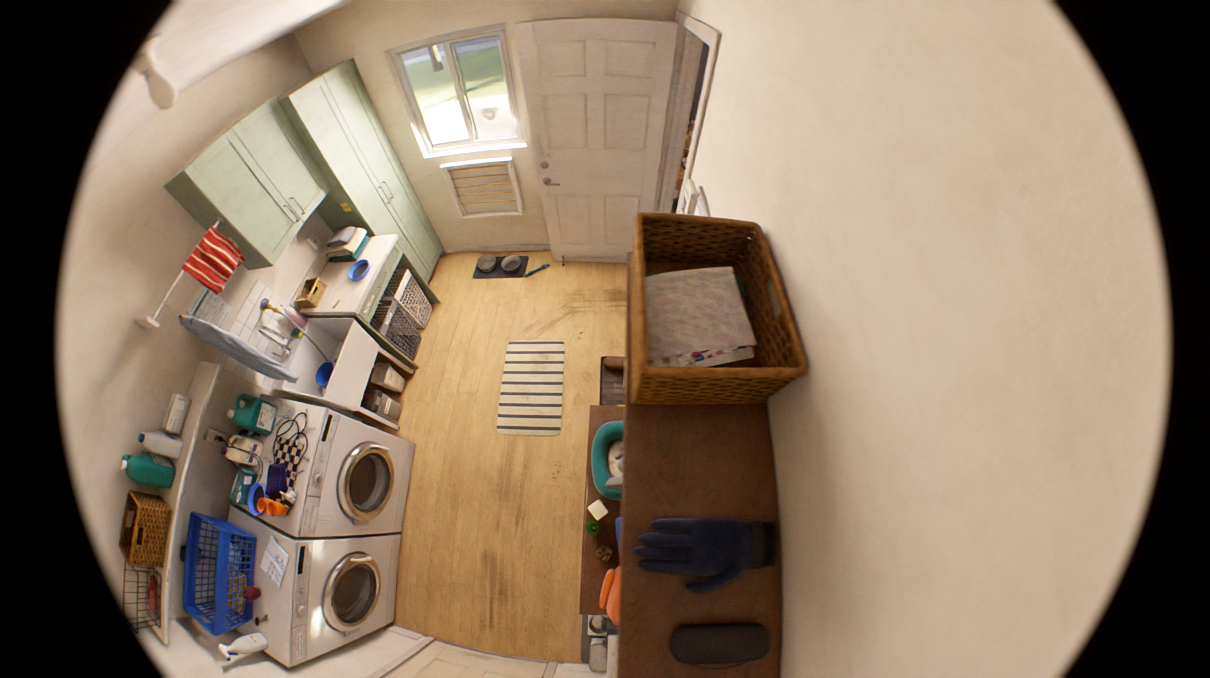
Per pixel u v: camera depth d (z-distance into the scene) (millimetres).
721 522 404
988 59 82
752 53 485
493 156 2046
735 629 320
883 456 244
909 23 136
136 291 445
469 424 2161
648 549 389
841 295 332
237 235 876
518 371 2372
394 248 1928
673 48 1252
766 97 468
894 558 195
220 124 678
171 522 446
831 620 248
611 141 1823
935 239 186
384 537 1531
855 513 268
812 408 386
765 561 372
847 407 313
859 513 261
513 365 2395
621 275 2865
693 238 589
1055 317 84
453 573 1642
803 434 402
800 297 430
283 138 974
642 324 424
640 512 434
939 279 187
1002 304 126
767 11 381
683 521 408
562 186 2159
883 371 259
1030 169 85
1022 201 98
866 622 197
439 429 2128
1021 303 110
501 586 1632
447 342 2487
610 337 2546
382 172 1812
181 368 712
